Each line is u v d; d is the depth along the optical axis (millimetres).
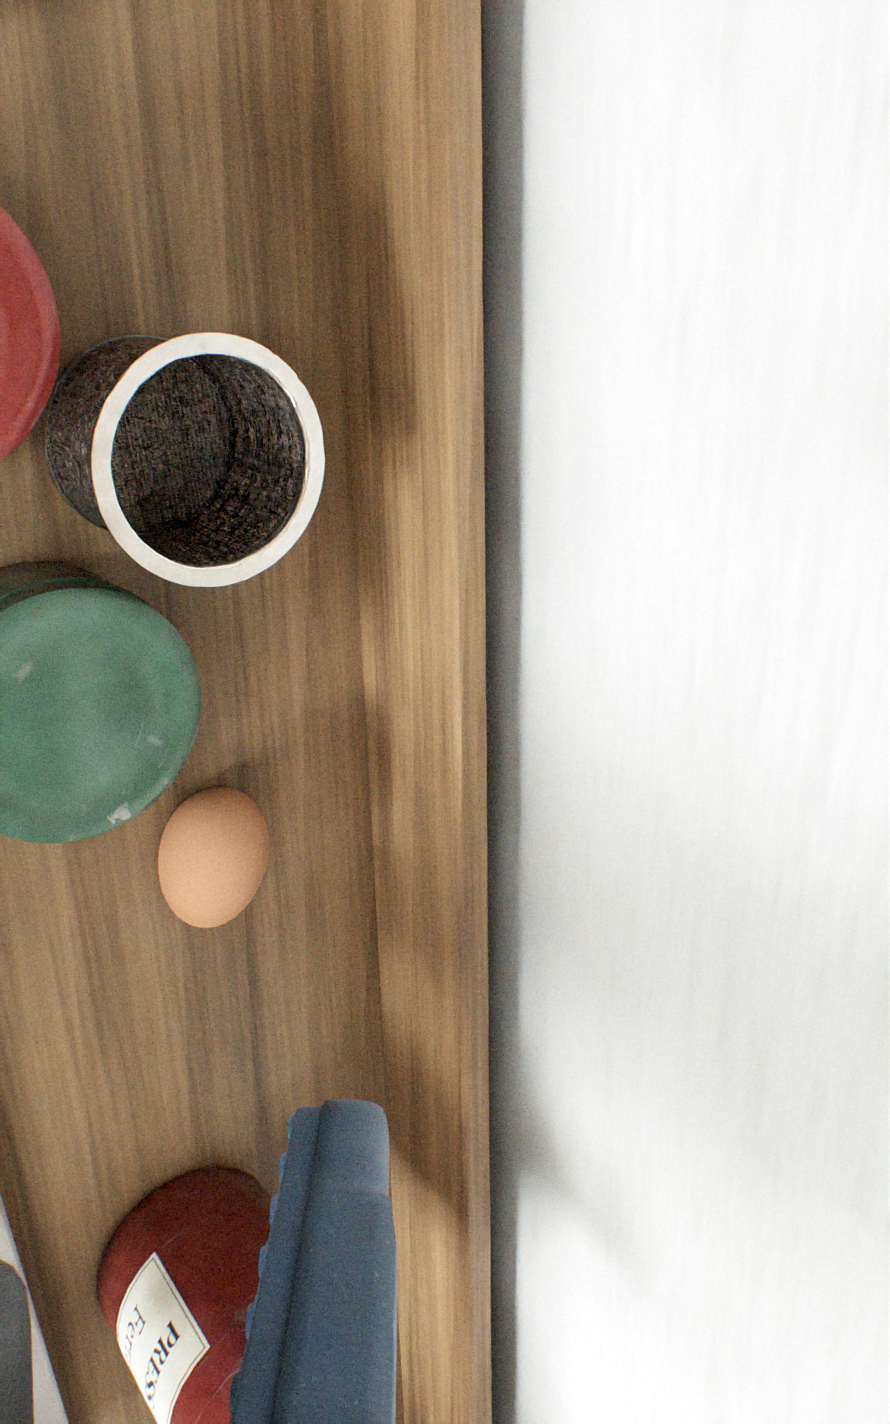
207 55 369
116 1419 538
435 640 430
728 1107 416
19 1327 59
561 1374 577
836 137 285
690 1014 420
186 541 395
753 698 355
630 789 415
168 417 395
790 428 318
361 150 389
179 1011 484
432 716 446
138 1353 462
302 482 374
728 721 366
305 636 462
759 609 344
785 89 293
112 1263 490
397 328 399
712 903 395
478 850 462
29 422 331
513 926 505
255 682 455
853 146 282
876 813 328
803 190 296
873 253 285
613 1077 471
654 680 390
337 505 452
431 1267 586
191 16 362
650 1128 459
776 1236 412
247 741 462
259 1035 516
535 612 434
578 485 396
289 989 518
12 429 329
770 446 326
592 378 377
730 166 313
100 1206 492
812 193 294
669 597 374
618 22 331
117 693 375
